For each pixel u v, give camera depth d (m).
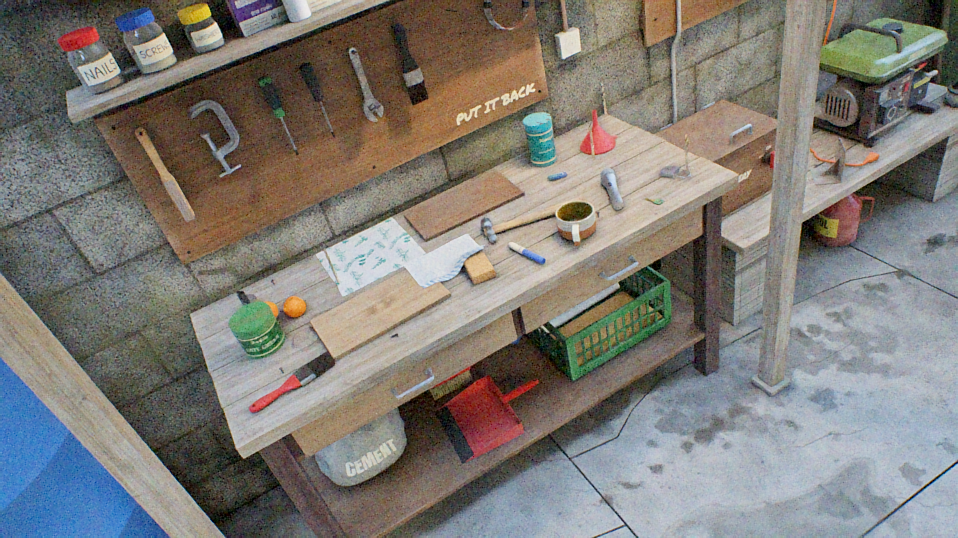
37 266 1.690
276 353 1.726
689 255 2.581
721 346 2.484
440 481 2.039
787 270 1.956
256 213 1.878
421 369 1.691
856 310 2.475
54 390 1.076
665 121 2.487
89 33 1.402
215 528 1.441
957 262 2.547
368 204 2.057
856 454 2.047
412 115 1.962
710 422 2.246
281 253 1.996
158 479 1.255
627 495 2.108
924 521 1.855
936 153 2.708
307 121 1.821
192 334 1.985
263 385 1.644
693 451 2.176
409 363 1.631
